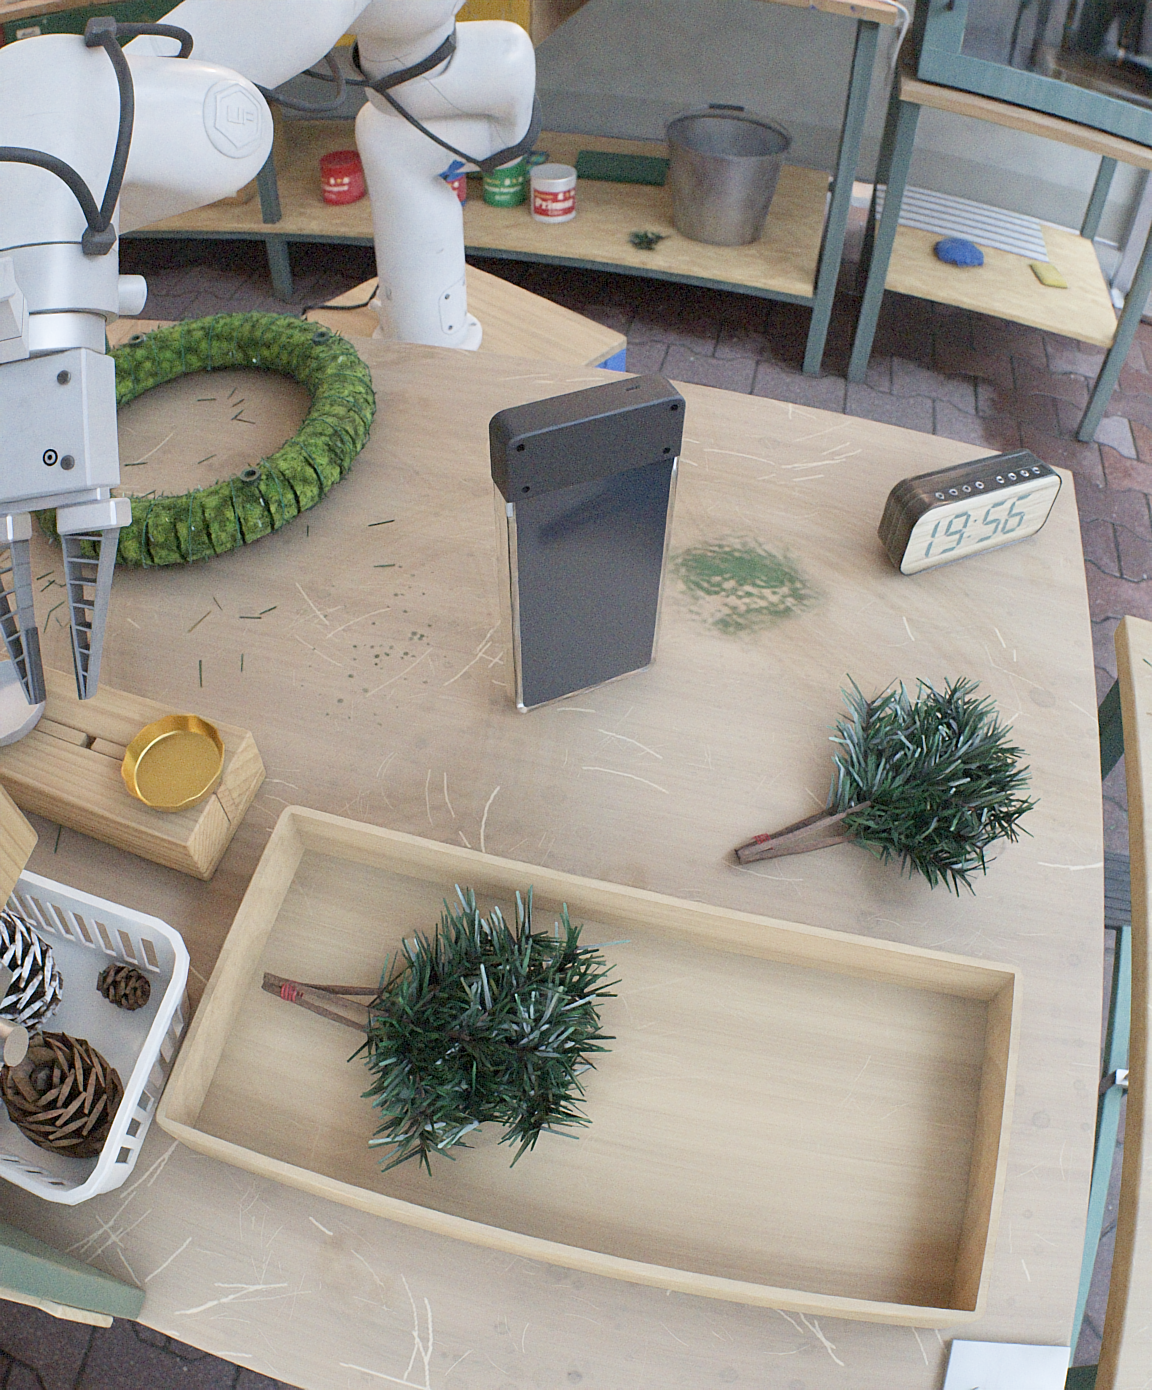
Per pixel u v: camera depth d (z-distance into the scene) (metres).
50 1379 0.990
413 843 0.539
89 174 0.345
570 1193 0.470
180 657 0.665
